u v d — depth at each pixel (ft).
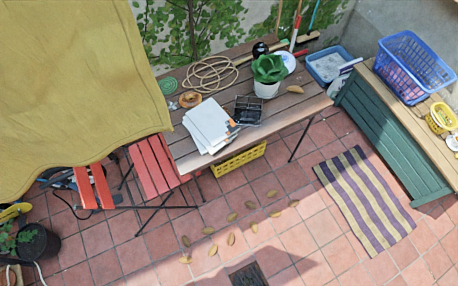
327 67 7.084
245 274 5.443
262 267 4.997
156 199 5.626
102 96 1.566
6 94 1.142
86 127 1.674
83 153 1.851
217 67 4.180
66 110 1.472
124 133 1.944
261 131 3.639
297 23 4.433
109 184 5.787
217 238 5.252
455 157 4.353
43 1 0.965
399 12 5.148
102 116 1.692
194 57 5.115
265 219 5.411
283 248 5.149
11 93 1.153
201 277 4.928
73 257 5.075
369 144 6.166
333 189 5.648
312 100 3.869
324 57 7.266
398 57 5.361
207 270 4.984
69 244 5.192
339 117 6.516
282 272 4.949
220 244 5.199
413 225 5.248
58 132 1.551
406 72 4.383
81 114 1.568
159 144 4.556
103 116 1.698
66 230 5.322
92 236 5.273
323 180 5.742
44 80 1.241
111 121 1.776
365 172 5.815
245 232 5.299
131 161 6.035
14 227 5.326
